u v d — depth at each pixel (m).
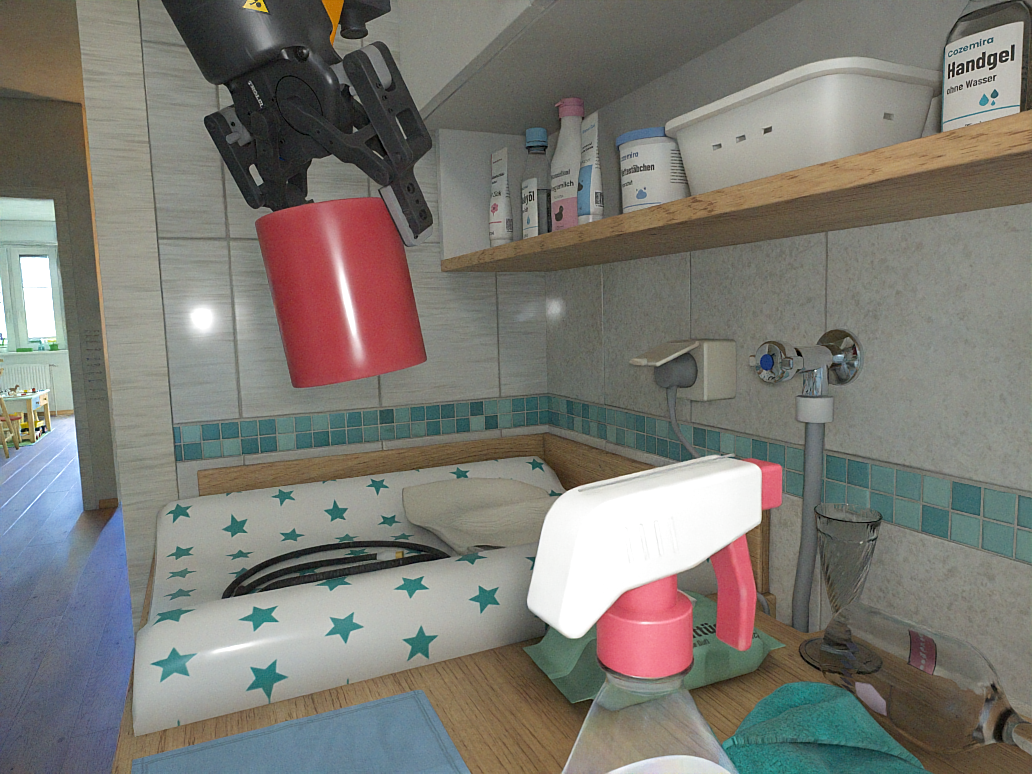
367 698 0.563
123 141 0.917
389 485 0.994
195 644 0.536
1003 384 0.517
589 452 1.048
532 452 1.178
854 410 0.637
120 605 3.024
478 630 0.627
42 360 9.483
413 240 0.406
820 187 0.420
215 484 0.974
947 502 0.563
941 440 0.564
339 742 0.504
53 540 3.969
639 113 0.883
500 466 1.077
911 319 0.580
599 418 1.052
